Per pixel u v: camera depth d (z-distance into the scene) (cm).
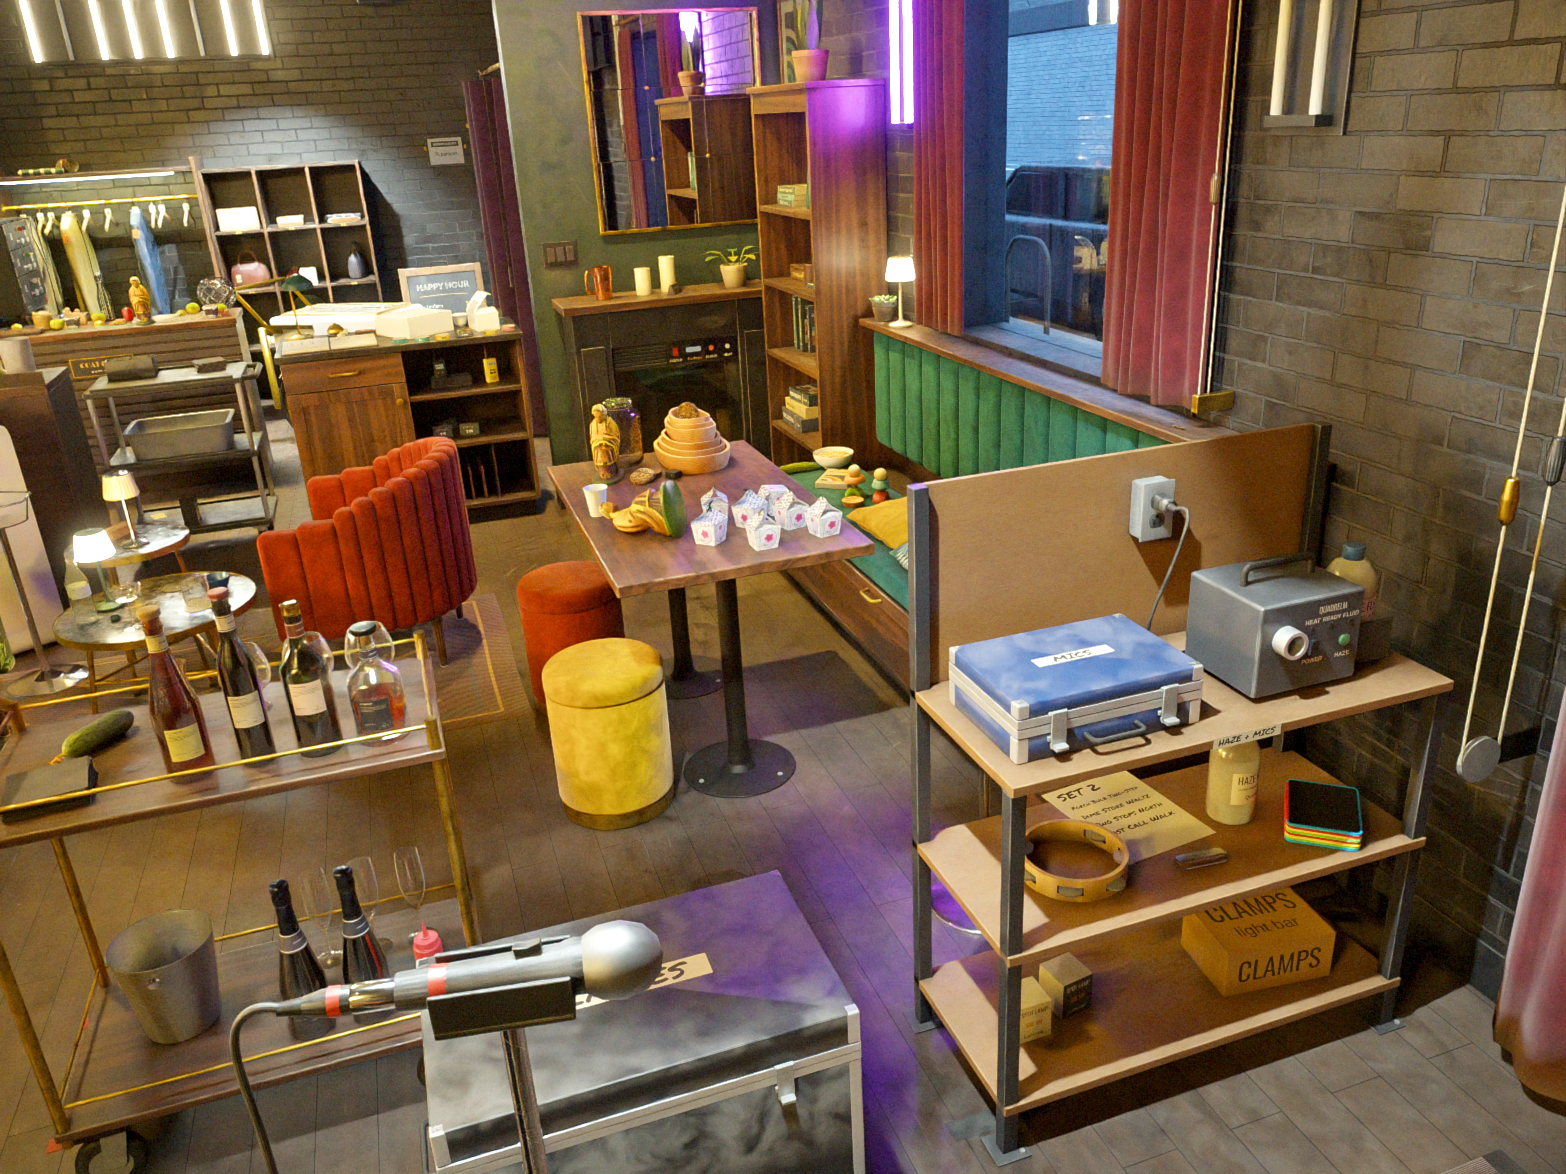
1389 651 228.3
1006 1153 220.2
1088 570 228.2
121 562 403.0
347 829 334.6
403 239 847.4
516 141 535.3
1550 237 209.9
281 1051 222.0
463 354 599.5
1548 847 213.3
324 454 547.7
